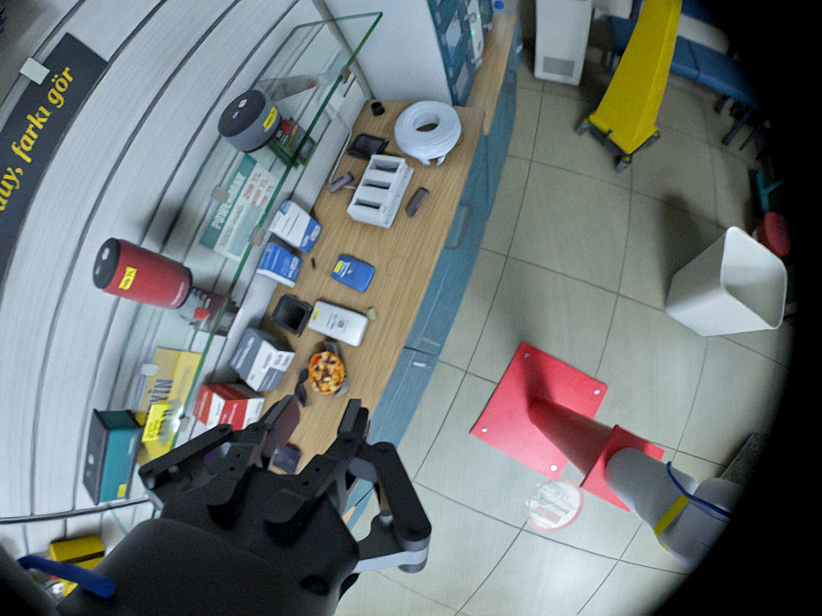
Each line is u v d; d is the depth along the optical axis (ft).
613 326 3.565
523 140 4.912
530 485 3.462
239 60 1.590
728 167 2.800
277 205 2.351
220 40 1.423
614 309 3.619
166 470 0.376
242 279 2.287
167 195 1.563
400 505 0.314
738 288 2.176
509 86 3.436
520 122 5.017
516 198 4.736
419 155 2.330
